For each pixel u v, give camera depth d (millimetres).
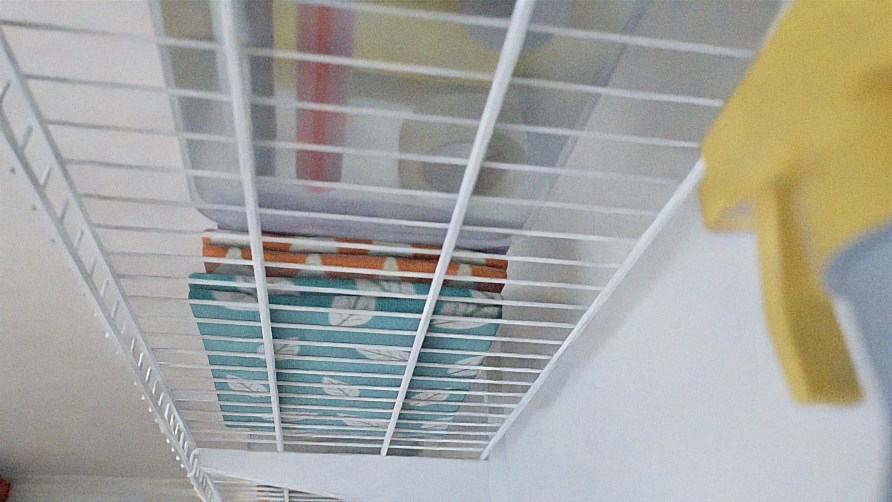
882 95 117
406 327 457
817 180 116
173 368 1509
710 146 168
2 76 787
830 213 113
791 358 141
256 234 347
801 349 141
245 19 250
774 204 150
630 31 462
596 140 510
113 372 1526
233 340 465
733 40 334
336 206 464
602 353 467
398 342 476
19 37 740
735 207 161
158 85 801
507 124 290
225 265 443
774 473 278
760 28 312
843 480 241
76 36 740
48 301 1244
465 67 442
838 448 244
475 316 447
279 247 447
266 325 434
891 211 104
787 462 271
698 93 364
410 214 474
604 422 454
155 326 1333
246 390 551
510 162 320
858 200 108
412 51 431
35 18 719
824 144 123
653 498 378
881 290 105
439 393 560
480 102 307
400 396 542
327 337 469
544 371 505
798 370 138
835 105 121
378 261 452
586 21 554
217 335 465
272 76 284
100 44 749
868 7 111
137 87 270
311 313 439
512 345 706
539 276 629
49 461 2118
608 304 463
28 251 1102
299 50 269
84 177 944
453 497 670
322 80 275
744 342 305
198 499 2331
